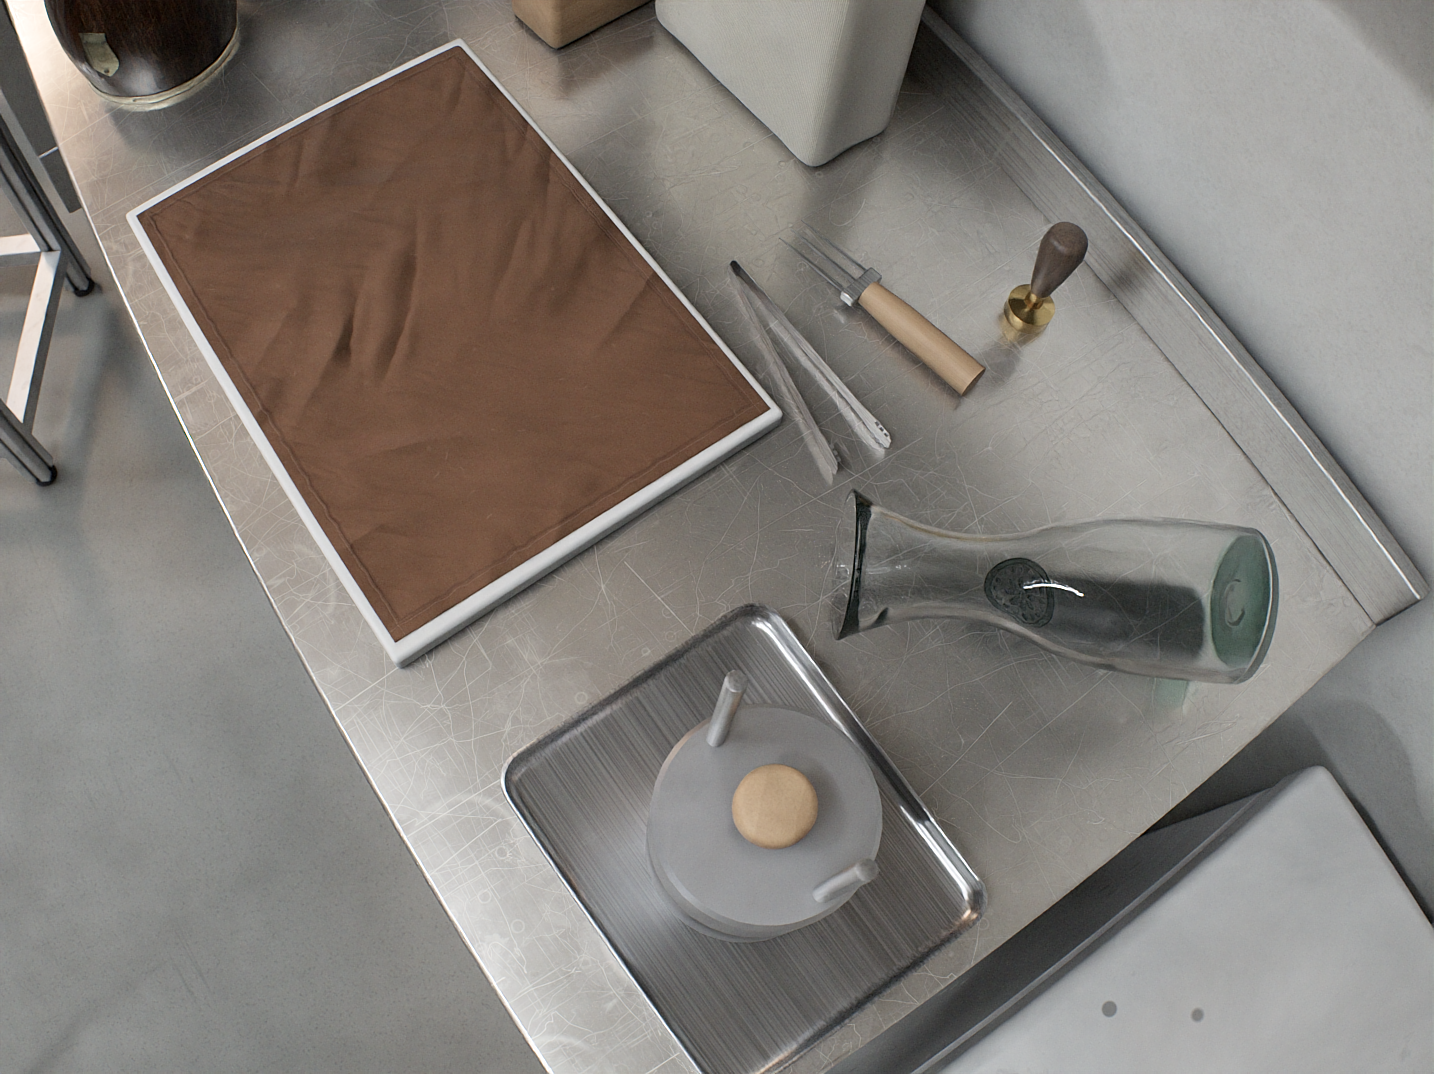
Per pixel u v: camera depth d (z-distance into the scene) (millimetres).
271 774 1564
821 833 584
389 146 856
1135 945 735
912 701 747
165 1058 1400
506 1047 1456
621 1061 650
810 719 605
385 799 697
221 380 774
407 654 715
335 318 797
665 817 581
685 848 576
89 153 861
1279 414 784
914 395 831
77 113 876
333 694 718
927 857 706
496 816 699
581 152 889
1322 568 807
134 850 1503
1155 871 856
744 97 903
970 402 833
